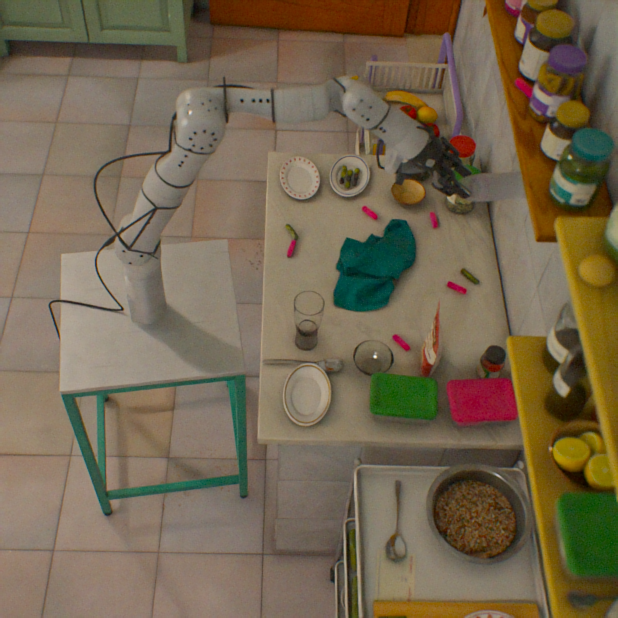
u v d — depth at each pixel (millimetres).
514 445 2026
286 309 2228
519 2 1848
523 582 1849
